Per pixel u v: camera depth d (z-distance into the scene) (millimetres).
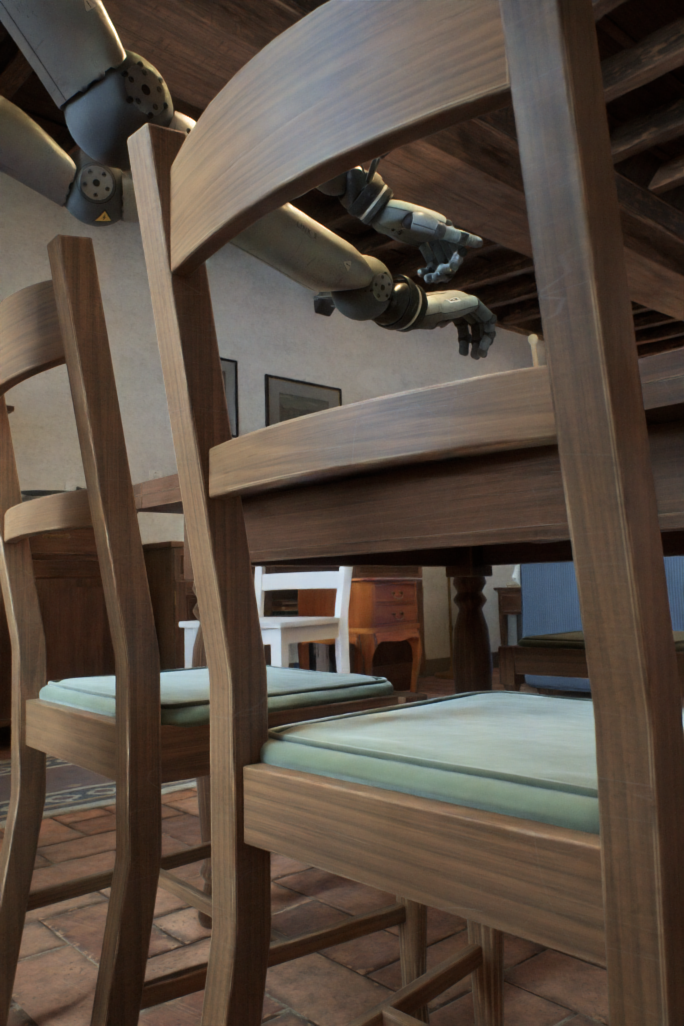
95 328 813
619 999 393
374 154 455
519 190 3091
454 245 1156
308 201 4149
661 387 712
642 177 3636
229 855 622
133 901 793
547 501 875
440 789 511
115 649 825
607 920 399
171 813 2072
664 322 5841
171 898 1491
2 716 2917
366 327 4987
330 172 473
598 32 2799
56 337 834
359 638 3401
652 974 382
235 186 526
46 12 637
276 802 598
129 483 824
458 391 438
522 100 392
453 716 695
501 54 400
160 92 692
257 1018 622
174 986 821
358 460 480
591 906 415
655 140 3272
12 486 1080
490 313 1038
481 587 1865
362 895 1483
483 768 507
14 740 1072
